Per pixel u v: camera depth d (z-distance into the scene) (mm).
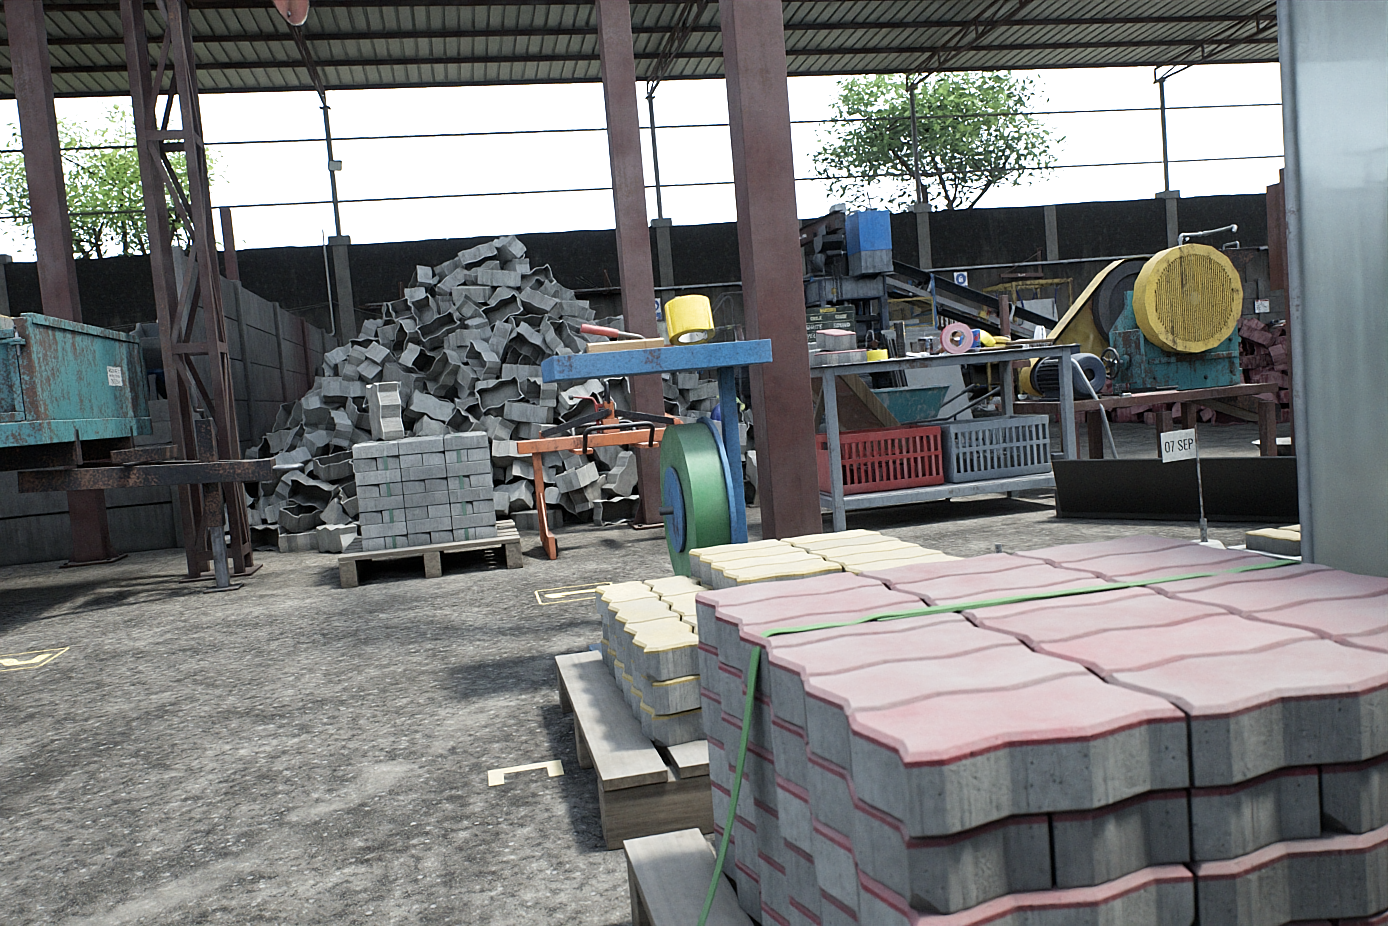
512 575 4721
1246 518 4449
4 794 2347
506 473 6499
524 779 2161
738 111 3360
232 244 10897
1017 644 1023
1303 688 823
